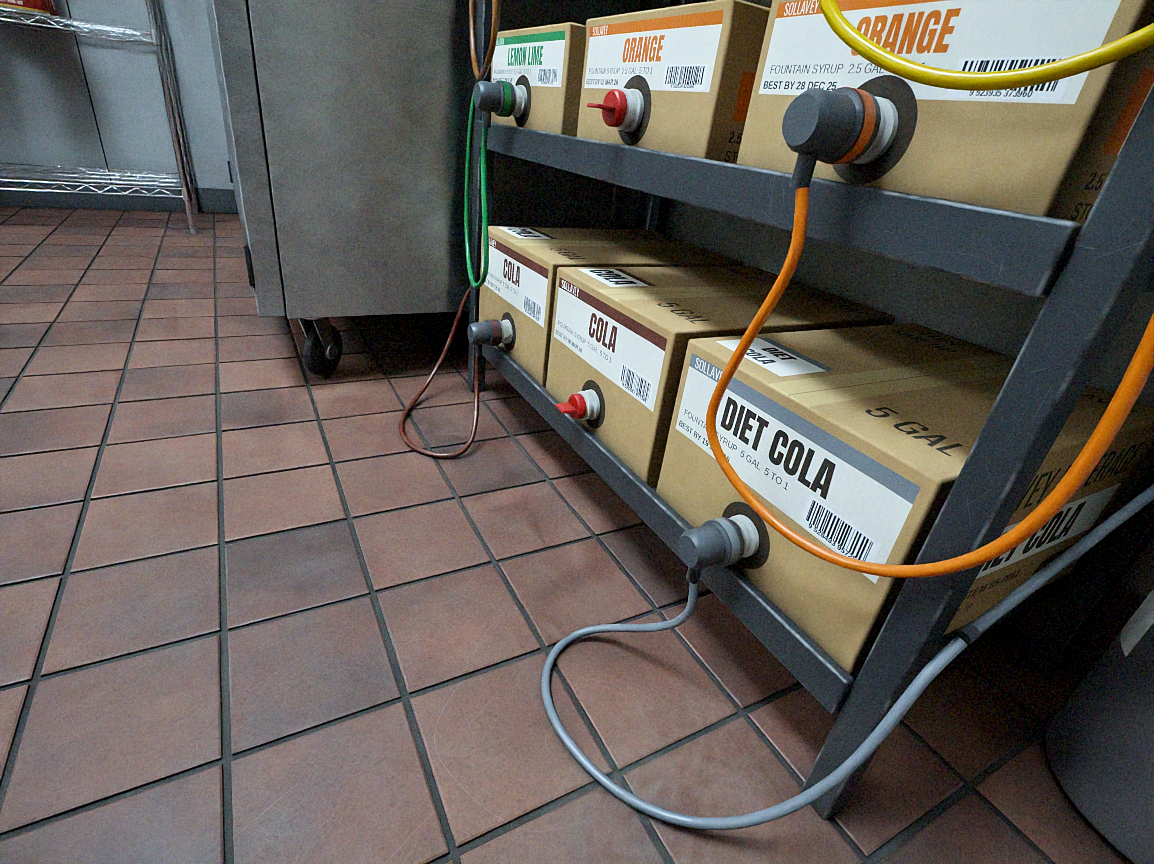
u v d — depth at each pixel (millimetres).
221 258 1938
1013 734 635
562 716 593
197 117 2392
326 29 914
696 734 596
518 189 1175
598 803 521
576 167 729
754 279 924
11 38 2056
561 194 1223
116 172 2352
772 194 472
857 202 409
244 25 868
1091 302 309
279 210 996
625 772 552
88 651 596
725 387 493
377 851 468
